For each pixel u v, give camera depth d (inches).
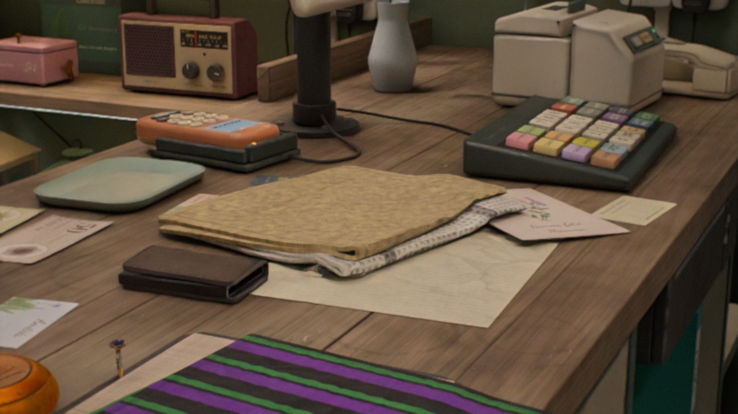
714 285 64.82
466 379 31.80
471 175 51.72
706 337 65.71
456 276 39.38
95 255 41.50
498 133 52.56
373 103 66.40
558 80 63.19
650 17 80.33
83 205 46.25
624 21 63.44
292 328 35.18
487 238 43.23
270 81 66.25
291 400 29.96
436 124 60.89
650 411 64.03
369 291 38.04
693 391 63.50
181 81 84.07
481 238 43.23
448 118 62.70
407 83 69.27
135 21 84.28
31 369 29.55
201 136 52.98
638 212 46.40
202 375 31.39
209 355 32.63
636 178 49.92
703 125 61.13
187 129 53.45
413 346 33.91
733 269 82.18
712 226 53.56
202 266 37.98
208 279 37.09
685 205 47.37
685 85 68.90
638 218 45.64
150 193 48.32
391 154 55.28
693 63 70.02
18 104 86.15
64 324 35.47
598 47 61.75
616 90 61.84
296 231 41.68
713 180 50.96
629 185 48.84
